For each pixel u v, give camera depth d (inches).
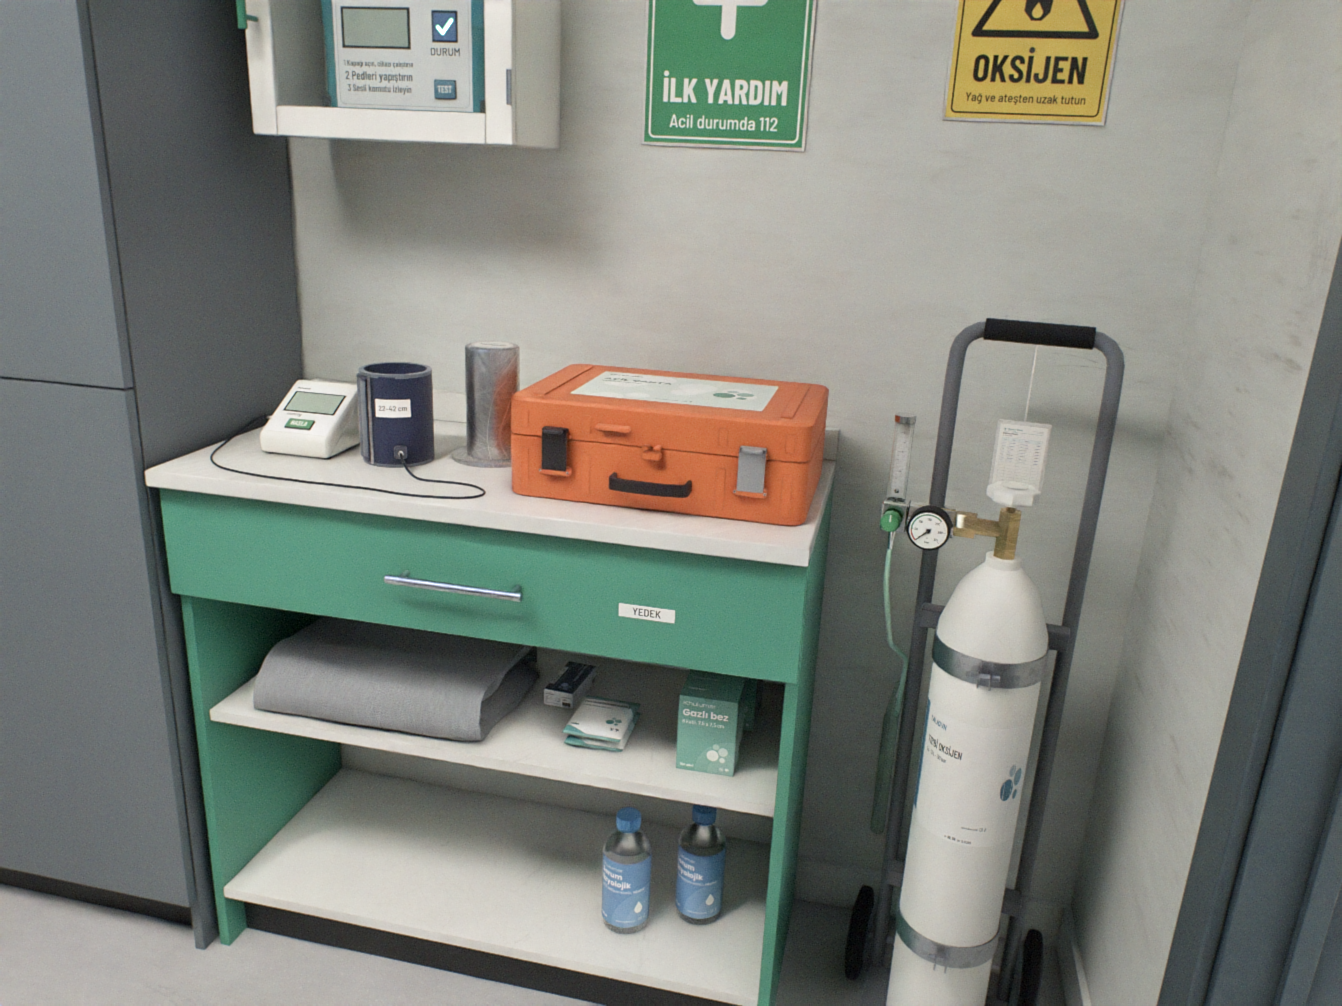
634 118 61.20
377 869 68.40
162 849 64.06
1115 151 56.03
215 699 63.04
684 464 51.70
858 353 62.35
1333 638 37.09
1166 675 53.94
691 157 61.13
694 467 51.63
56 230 52.64
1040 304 59.21
